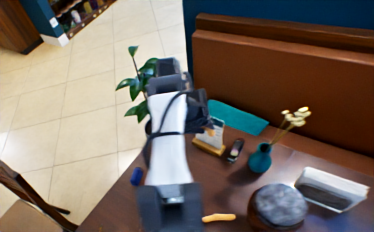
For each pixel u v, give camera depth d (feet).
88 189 5.801
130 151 6.181
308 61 2.807
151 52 8.542
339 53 2.633
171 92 1.349
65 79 8.796
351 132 3.204
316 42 2.767
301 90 3.149
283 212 1.699
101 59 9.024
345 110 3.010
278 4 2.835
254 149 2.670
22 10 9.699
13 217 4.017
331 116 3.189
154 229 1.119
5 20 9.362
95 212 2.668
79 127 7.140
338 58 2.604
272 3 2.864
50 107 8.028
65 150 6.726
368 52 2.550
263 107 3.759
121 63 8.571
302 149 3.566
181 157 1.091
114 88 7.835
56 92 8.450
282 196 1.754
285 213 1.692
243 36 3.195
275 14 2.938
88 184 5.886
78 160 6.405
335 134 3.375
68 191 5.901
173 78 1.356
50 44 10.689
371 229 1.996
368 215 2.059
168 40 8.735
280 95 3.399
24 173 6.576
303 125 3.578
